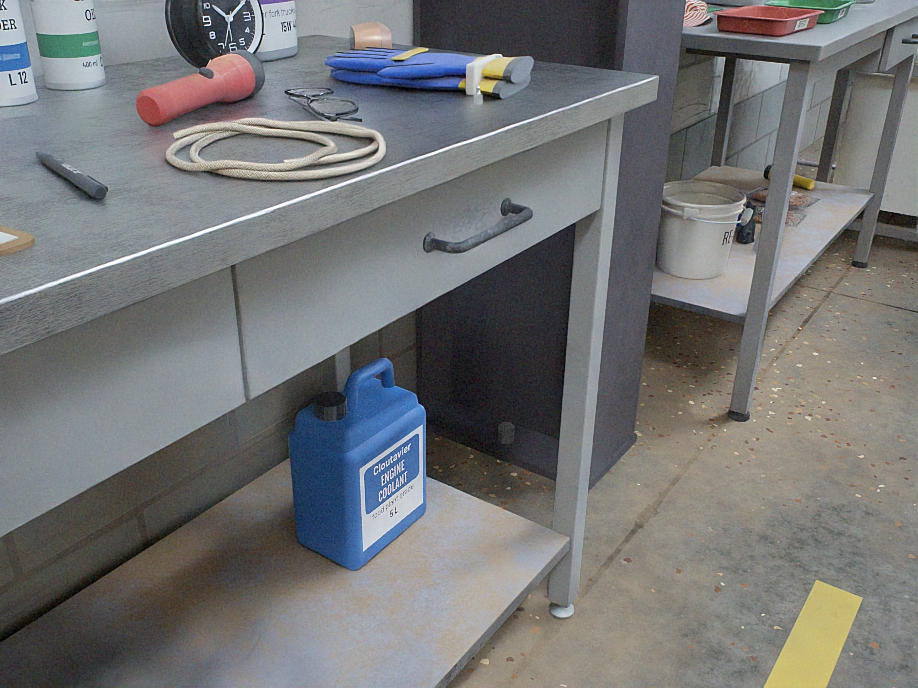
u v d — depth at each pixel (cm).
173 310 62.2
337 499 128.8
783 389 223.7
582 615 151.9
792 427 207.5
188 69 113.0
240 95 94.0
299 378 167.1
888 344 247.5
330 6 147.9
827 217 265.3
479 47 172.8
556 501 141.4
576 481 137.5
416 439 137.2
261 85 96.8
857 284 286.5
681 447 199.2
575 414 132.8
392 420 132.5
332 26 149.5
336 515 130.4
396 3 161.4
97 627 123.7
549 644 145.8
